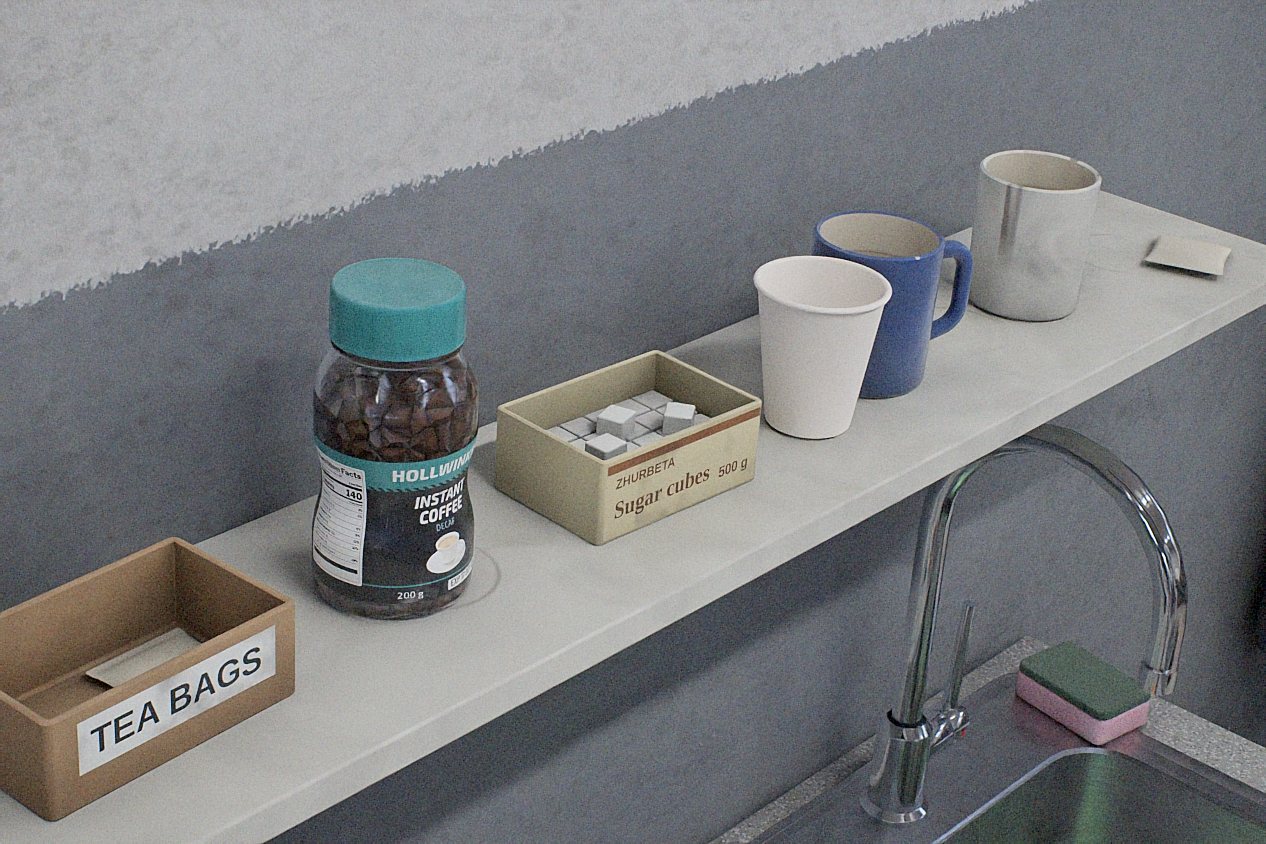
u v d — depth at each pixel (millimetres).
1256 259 1604
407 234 1182
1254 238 2025
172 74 1027
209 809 941
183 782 957
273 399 1150
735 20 1332
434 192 1187
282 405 1156
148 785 953
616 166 1295
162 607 1052
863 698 1761
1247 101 1912
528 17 1194
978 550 1823
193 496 1131
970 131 1582
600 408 1252
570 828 1505
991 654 1912
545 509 1186
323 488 1075
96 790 938
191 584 1045
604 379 1245
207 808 942
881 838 1663
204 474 1131
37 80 972
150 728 951
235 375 1123
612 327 1346
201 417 1116
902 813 1677
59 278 1019
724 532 1188
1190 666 2282
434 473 1051
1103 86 1708
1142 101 1765
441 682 1040
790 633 1638
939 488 1562
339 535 1067
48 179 995
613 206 1306
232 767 969
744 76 1358
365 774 990
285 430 1164
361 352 1027
